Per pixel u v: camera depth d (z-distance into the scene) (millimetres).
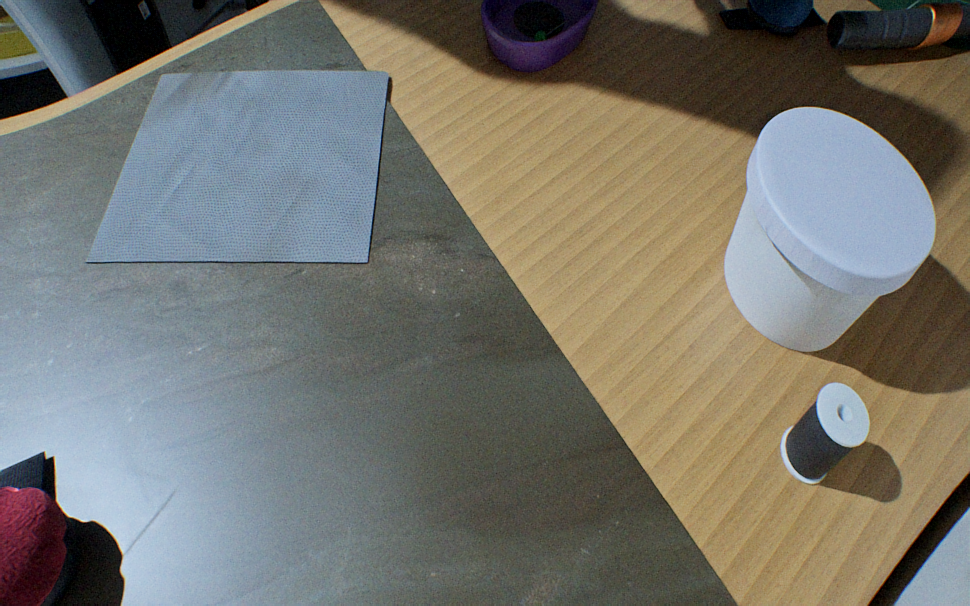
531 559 267
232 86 421
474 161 396
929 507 285
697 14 487
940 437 304
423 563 265
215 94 417
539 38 427
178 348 316
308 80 426
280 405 302
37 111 413
